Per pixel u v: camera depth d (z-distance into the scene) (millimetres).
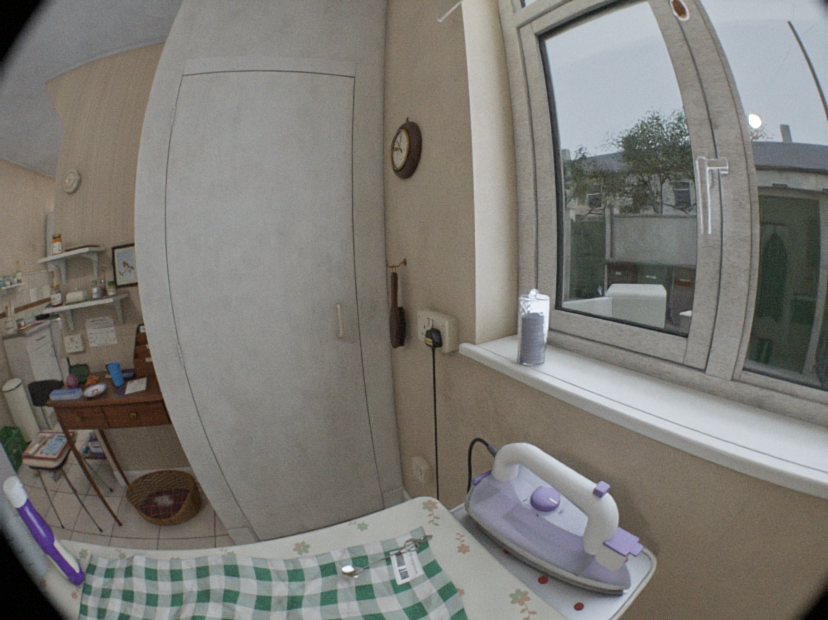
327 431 1066
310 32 784
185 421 766
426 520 352
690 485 267
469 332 712
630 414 350
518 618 184
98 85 582
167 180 656
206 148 708
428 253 835
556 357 589
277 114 809
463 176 659
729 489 210
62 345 767
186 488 1111
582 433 450
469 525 361
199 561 202
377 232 1071
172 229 696
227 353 844
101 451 887
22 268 889
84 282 799
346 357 1074
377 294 1105
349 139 958
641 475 344
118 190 855
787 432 180
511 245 714
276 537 977
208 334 804
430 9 653
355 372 1100
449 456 866
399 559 281
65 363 1317
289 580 222
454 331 744
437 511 370
